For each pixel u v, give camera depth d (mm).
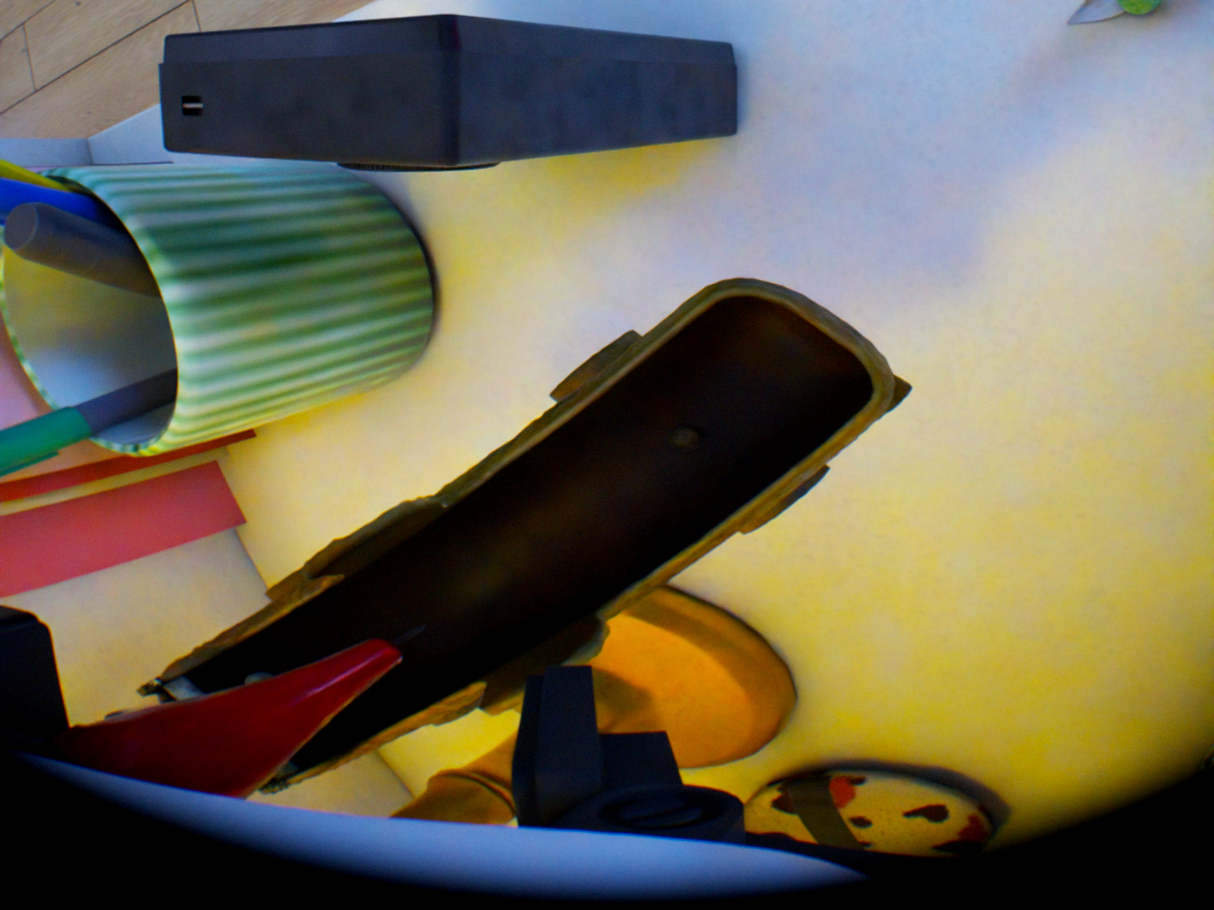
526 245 284
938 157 233
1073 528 199
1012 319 218
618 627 233
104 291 285
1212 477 185
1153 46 212
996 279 222
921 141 236
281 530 323
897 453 225
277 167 292
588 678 75
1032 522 204
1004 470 211
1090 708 178
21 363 243
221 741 62
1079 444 204
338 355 253
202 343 210
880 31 244
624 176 272
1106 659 182
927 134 235
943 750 194
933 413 223
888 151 239
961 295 225
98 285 284
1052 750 178
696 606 236
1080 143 217
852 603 221
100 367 263
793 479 125
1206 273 198
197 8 1555
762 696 212
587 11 283
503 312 285
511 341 283
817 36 251
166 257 215
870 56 244
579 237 276
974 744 190
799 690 221
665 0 272
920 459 222
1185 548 182
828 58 249
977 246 225
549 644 104
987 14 232
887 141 240
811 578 228
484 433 283
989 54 231
